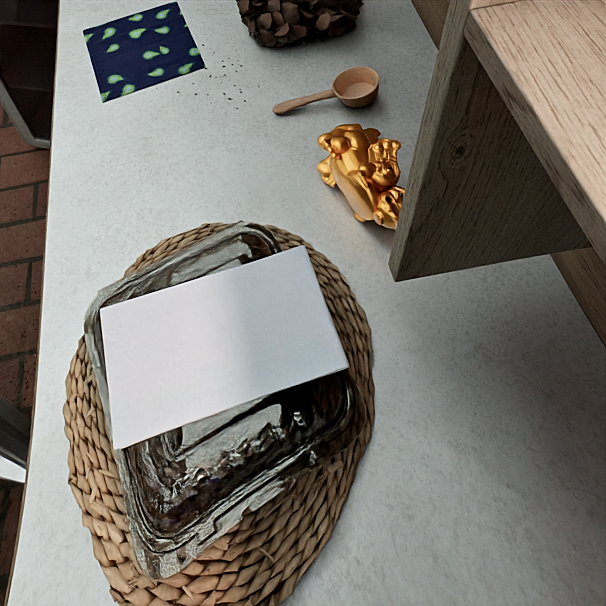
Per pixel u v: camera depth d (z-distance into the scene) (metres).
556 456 0.584
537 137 0.276
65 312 0.702
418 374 0.628
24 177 1.872
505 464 0.580
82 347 0.656
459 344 0.644
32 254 1.700
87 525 0.562
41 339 0.684
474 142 0.423
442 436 0.594
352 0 0.949
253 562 0.538
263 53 0.944
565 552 0.552
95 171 0.826
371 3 0.998
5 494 1.353
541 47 0.299
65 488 0.595
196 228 0.744
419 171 0.453
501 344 0.641
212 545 0.546
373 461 0.585
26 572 0.568
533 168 0.464
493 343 0.642
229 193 0.785
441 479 0.575
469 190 0.475
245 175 0.801
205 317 0.598
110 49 0.978
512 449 0.587
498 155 0.441
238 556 0.542
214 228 0.742
